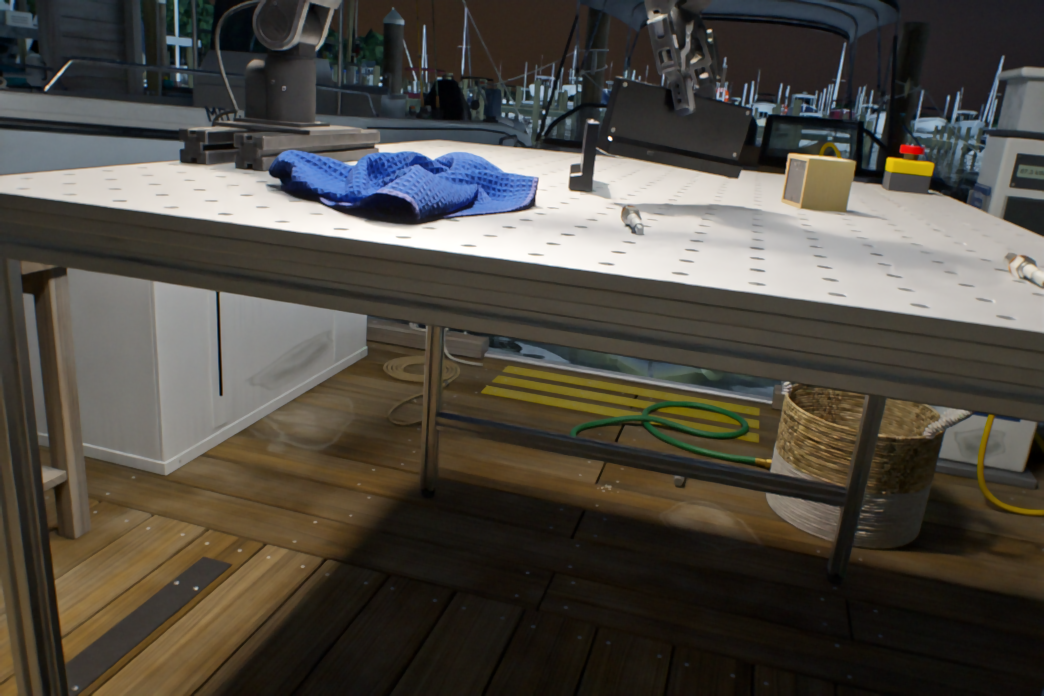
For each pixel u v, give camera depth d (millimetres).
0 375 720
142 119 3343
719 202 993
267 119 1044
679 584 1688
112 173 812
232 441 2175
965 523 2047
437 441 1936
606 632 1514
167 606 1475
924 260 684
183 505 1833
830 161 985
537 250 581
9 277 713
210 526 1758
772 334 519
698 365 538
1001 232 940
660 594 1649
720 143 948
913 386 503
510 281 549
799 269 593
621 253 606
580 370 2941
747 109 942
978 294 557
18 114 3010
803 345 515
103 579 1541
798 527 1950
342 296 599
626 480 2138
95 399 1960
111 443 1983
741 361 529
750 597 1661
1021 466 2293
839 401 2168
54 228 647
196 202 672
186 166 919
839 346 509
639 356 548
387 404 2517
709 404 2734
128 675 1303
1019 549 1936
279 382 2402
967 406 497
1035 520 2091
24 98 3026
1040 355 469
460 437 2322
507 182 815
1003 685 1446
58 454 1608
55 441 1601
